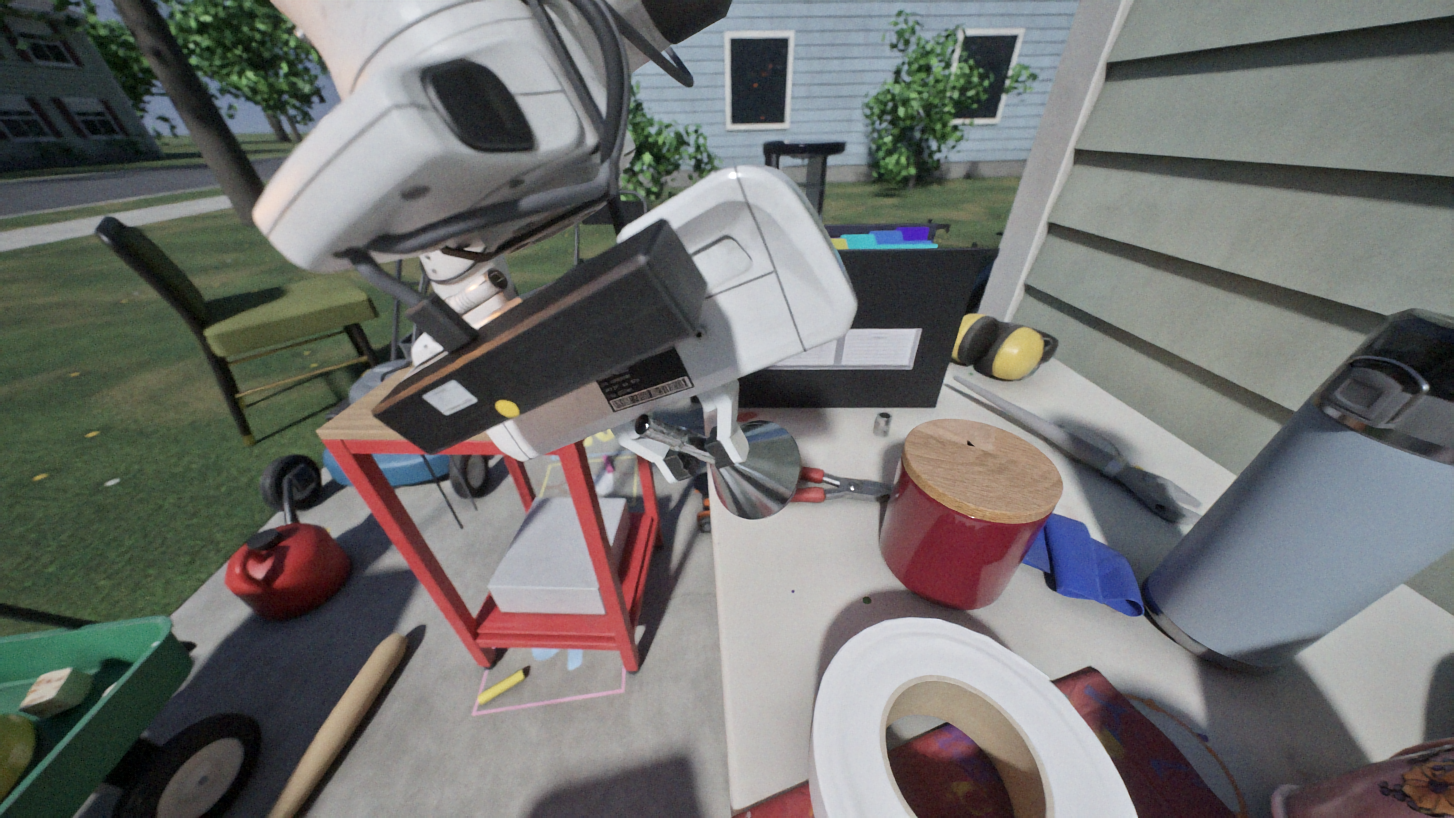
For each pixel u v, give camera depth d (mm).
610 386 197
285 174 103
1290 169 472
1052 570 374
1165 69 586
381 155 96
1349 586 249
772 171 148
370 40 125
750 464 242
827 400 601
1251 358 508
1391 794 201
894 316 529
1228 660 304
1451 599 380
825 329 164
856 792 220
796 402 604
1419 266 387
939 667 266
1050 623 346
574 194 137
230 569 1062
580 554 988
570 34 151
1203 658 317
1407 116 389
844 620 351
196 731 768
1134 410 590
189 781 760
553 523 1066
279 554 1089
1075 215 727
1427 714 290
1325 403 236
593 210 208
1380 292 408
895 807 214
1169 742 272
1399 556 232
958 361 697
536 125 130
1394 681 307
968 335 652
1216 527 296
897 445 536
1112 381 681
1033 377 667
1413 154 385
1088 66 677
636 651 979
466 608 914
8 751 648
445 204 122
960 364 706
